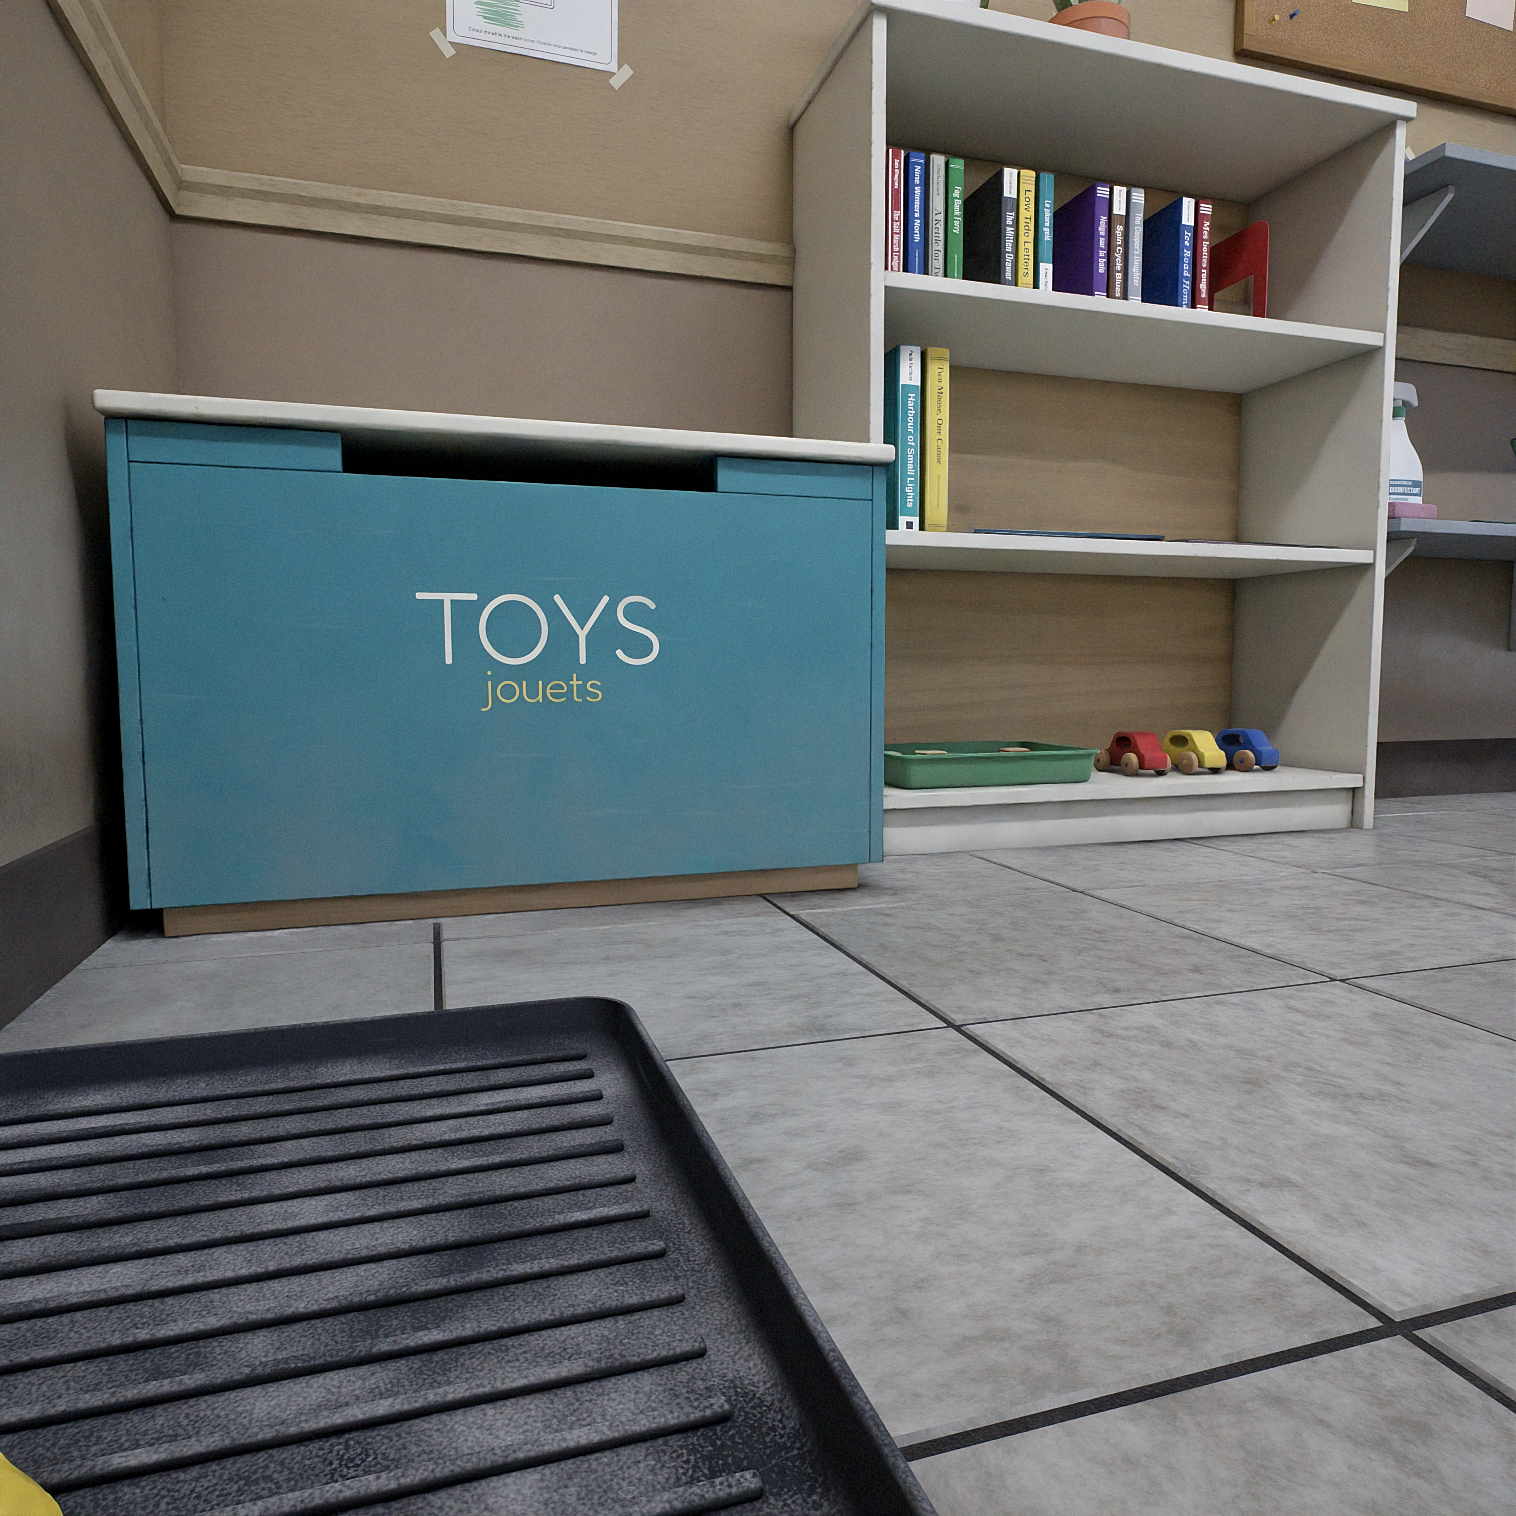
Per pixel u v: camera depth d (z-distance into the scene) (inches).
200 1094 20.94
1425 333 69.44
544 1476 11.19
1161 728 65.79
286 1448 11.60
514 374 52.51
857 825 41.76
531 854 37.86
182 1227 16.22
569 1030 24.41
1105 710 64.40
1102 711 64.34
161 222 45.76
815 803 41.13
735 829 40.19
